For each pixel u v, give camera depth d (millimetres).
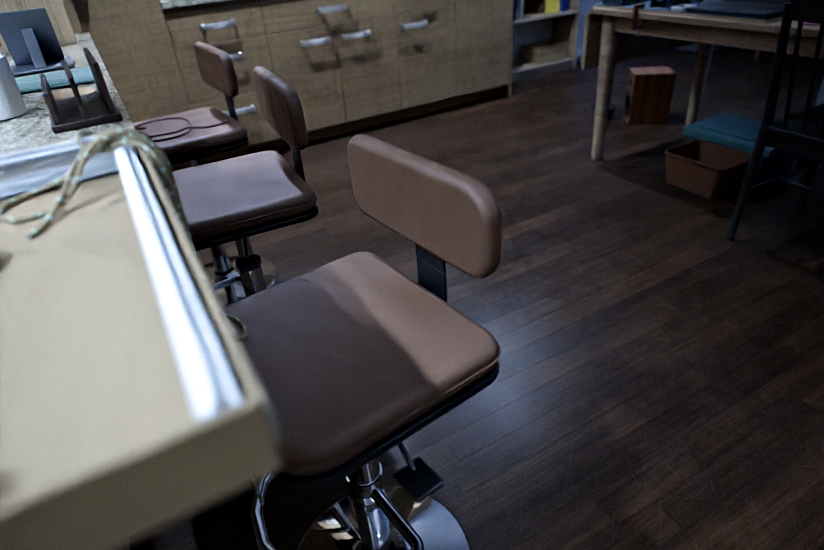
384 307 856
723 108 3522
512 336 1770
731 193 2506
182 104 3000
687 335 1711
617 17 2551
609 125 3410
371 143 840
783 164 2579
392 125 3737
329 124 3472
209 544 1237
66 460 292
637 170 2801
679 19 2229
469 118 3741
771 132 1927
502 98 4093
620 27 2554
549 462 1354
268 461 273
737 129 2670
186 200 1259
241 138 1780
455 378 728
